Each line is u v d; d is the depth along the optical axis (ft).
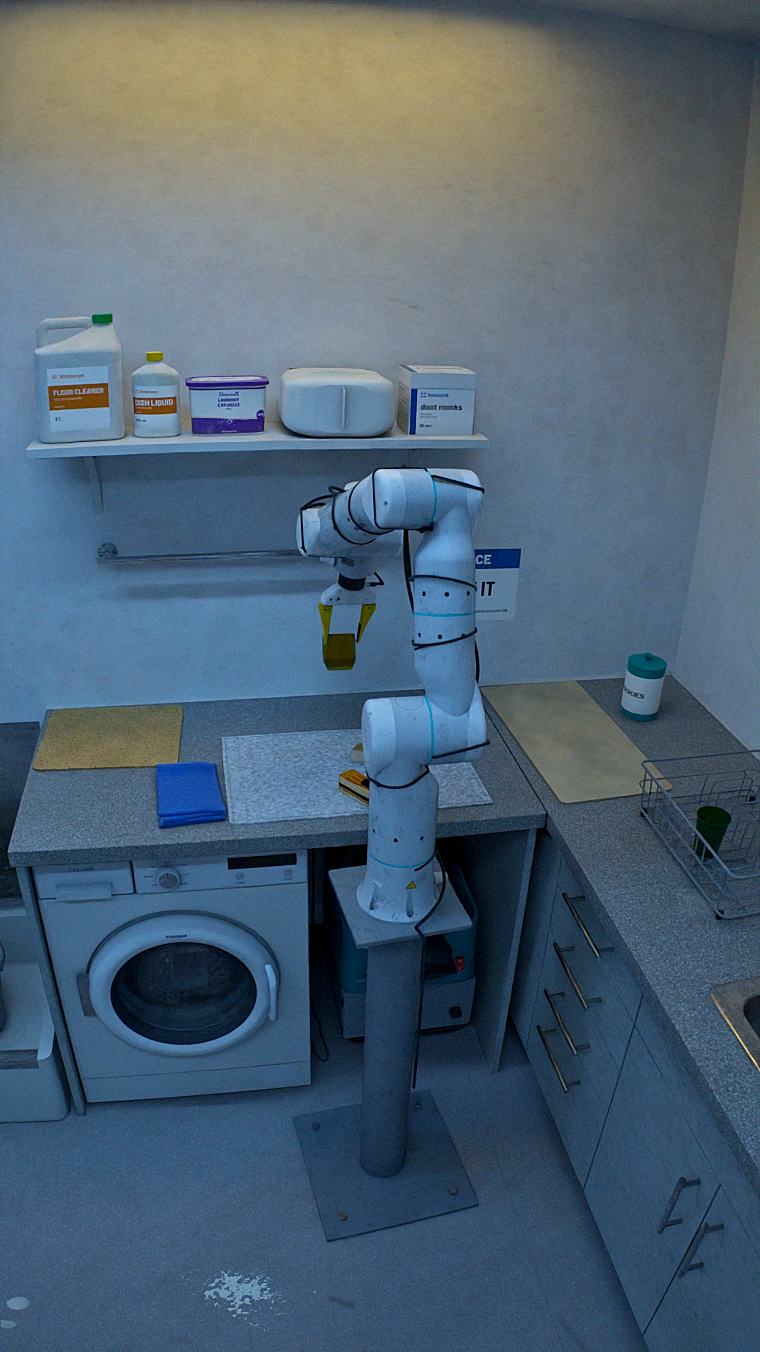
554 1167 6.891
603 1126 5.828
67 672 7.424
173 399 6.163
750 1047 4.394
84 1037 6.861
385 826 5.205
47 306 6.140
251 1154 6.937
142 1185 6.585
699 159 6.471
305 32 5.612
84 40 5.361
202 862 6.287
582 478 7.522
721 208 6.678
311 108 5.865
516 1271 6.034
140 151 5.786
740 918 5.359
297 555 7.109
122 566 7.122
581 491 7.573
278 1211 6.463
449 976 7.633
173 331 6.403
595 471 7.515
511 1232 6.342
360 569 6.479
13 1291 5.622
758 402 6.831
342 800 6.430
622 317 6.961
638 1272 5.208
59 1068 7.014
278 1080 7.474
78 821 6.072
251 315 6.460
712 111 6.308
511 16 5.775
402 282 6.550
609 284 6.822
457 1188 6.669
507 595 7.869
